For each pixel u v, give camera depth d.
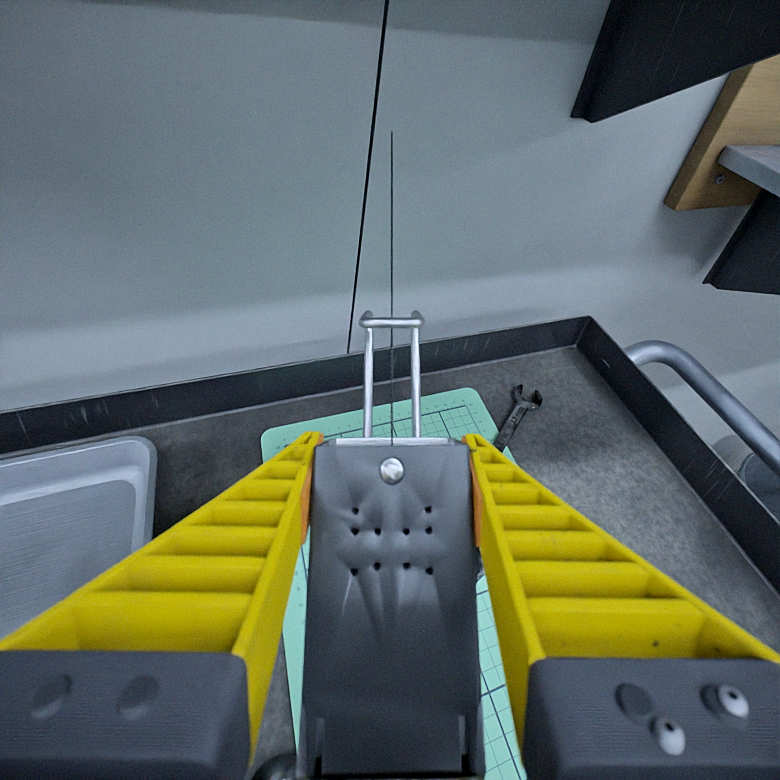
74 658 0.066
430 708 0.096
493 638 0.325
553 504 0.103
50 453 0.348
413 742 0.093
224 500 0.101
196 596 0.077
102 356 0.411
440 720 0.095
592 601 0.077
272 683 0.293
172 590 0.084
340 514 0.107
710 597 0.369
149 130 0.318
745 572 0.388
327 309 0.467
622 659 0.068
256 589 0.078
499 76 0.381
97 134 0.309
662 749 0.057
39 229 0.331
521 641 0.072
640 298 0.650
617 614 0.076
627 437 0.479
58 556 0.321
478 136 0.408
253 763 0.265
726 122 0.474
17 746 0.056
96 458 0.360
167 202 0.351
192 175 0.345
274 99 0.333
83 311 0.380
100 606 0.075
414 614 0.101
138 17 0.280
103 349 0.407
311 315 0.464
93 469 0.363
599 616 0.076
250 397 0.440
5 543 0.323
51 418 0.376
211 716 0.060
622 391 0.514
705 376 0.501
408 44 0.342
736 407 0.471
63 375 0.409
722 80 0.465
